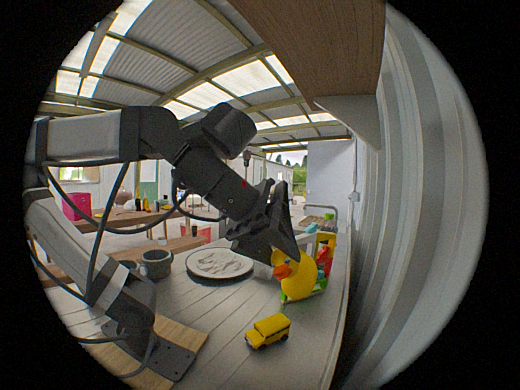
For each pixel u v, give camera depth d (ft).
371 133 1.251
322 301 1.253
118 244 7.820
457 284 0.223
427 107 0.420
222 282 1.548
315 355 0.699
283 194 0.780
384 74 0.924
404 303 0.479
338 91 1.295
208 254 2.125
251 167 30.653
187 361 0.582
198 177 0.642
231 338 0.856
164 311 1.012
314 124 13.433
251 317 1.079
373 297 1.036
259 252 0.829
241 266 1.889
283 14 0.558
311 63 0.966
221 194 0.679
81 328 0.529
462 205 0.276
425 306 0.352
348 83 1.128
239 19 3.857
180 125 13.430
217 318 1.043
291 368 0.622
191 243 6.167
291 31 0.681
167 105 10.010
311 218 5.636
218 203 0.700
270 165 36.357
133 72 5.718
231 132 0.674
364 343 0.852
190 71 6.480
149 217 6.155
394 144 0.966
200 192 0.680
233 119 0.680
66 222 0.478
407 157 0.825
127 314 0.492
